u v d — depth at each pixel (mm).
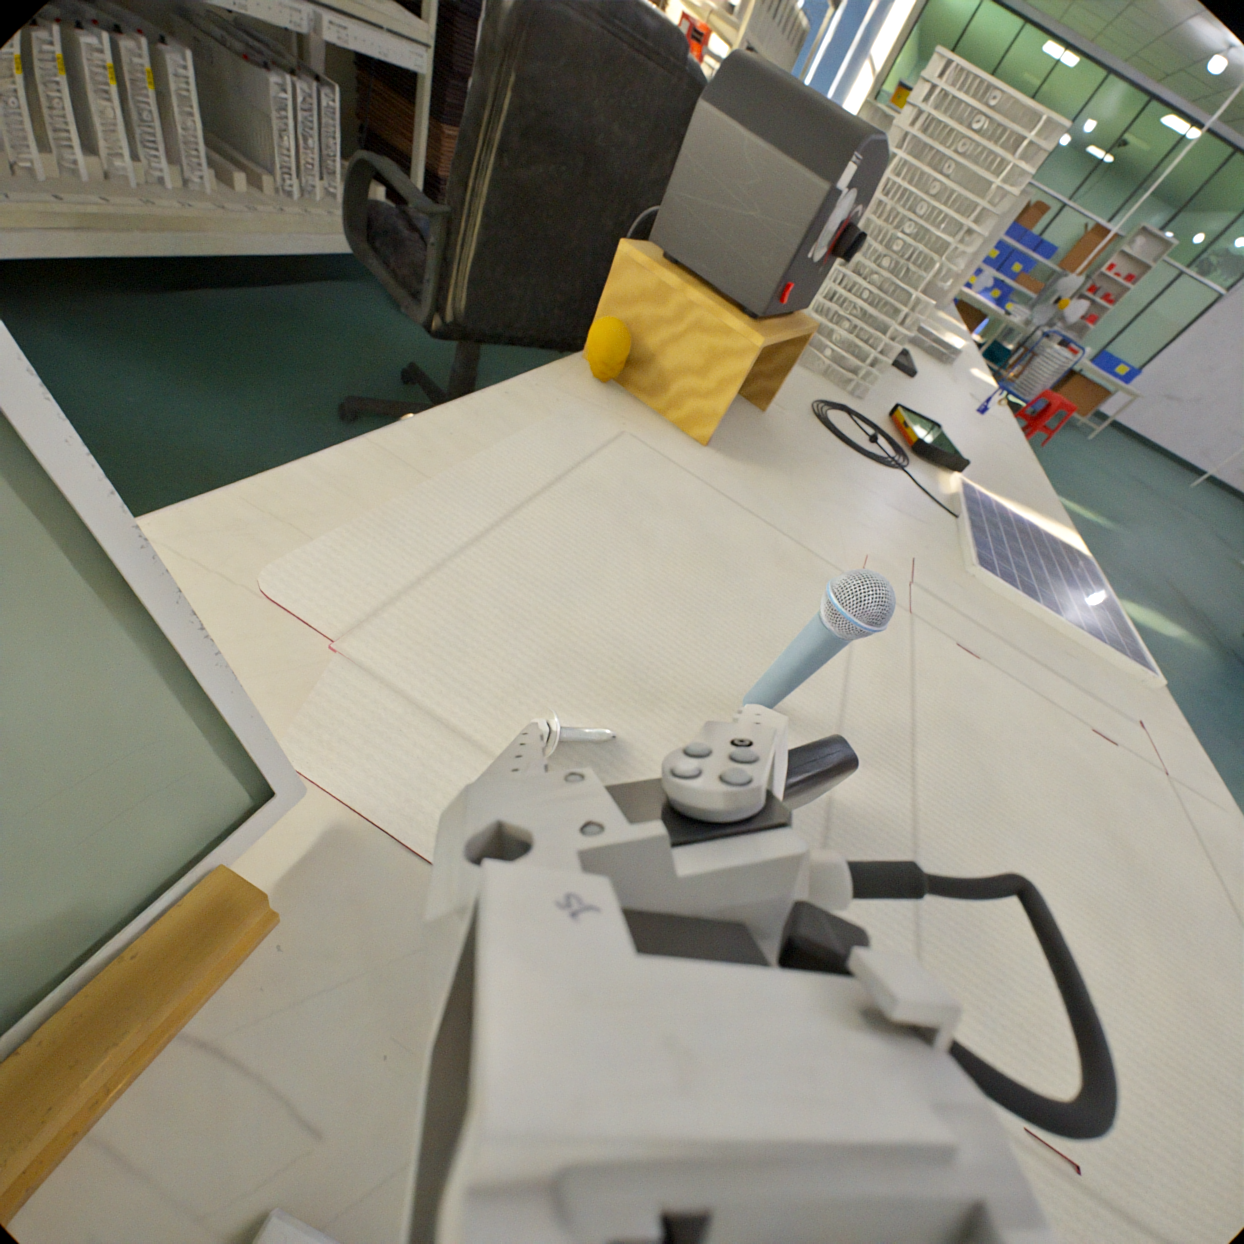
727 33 3653
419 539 442
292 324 1862
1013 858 482
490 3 870
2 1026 193
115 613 198
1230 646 3928
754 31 3345
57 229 1220
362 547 412
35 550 177
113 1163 197
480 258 1144
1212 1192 354
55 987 205
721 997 63
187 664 212
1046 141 1018
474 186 1033
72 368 1358
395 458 499
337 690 333
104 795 206
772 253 665
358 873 278
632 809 108
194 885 231
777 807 107
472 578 437
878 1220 51
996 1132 59
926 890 102
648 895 87
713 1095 51
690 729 427
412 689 353
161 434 1335
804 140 613
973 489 1176
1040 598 901
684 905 87
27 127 1160
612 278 745
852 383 1319
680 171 675
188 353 1560
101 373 1385
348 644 356
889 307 1227
